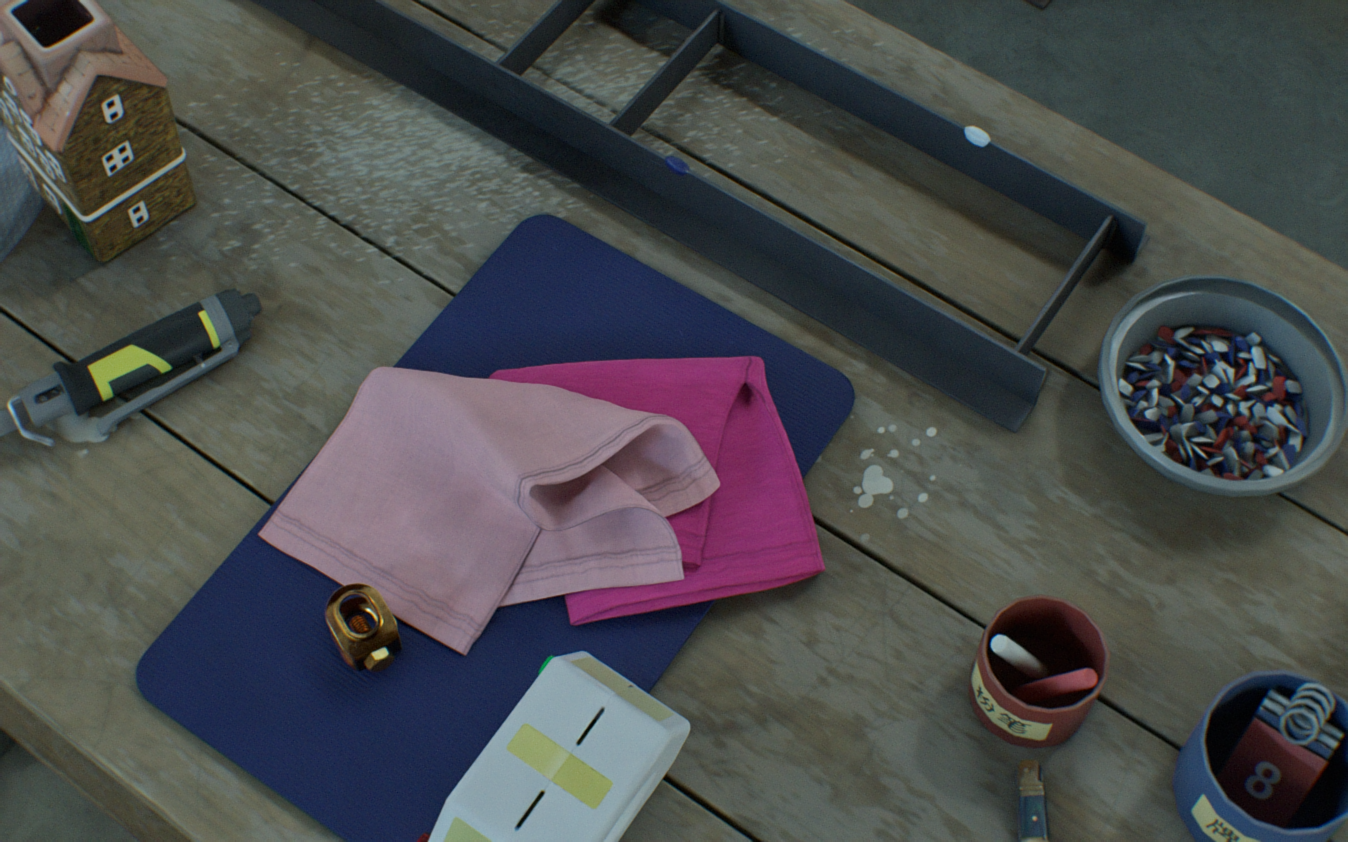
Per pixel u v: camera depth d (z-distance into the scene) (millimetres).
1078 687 972
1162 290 1127
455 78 1249
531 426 1057
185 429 1111
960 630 1044
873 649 1038
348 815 980
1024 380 1105
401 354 1139
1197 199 1206
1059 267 1176
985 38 2357
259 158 1220
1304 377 1116
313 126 1234
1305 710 954
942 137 1202
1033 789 983
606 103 1246
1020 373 1103
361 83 1254
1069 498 1089
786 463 1074
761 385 1112
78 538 1072
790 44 1227
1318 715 953
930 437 1110
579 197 1203
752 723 1015
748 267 1171
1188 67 2335
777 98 1248
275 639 1034
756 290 1165
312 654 1029
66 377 1094
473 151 1223
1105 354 1094
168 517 1079
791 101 1247
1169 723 1014
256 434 1109
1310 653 1036
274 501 1087
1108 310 1159
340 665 1026
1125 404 1116
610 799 905
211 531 1075
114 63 1059
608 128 1182
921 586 1063
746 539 1053
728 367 1103
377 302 1160
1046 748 1007
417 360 1131
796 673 1030
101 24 1054
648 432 1066
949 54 2342
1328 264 1179
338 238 1186
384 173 1213
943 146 1207
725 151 1224
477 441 1042
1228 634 1043
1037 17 2378
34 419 1091
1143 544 1073
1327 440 1072
